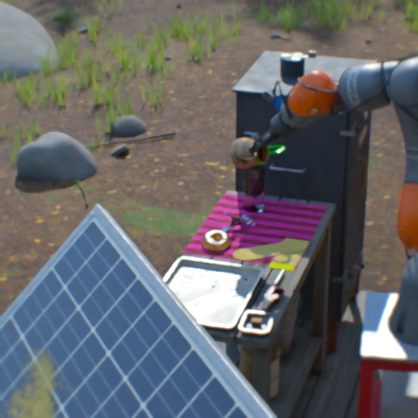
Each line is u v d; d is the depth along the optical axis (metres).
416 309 3.553
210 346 2.292
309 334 4.346
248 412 2.125
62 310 2.721
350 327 4.704
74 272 2.775
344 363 4.468
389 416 3.672
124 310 2.555
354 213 4.455
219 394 2.203
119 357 2.475
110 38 8.905
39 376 2.638
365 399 3.587
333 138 4.180
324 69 4.402
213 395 2.213
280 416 3.883
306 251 3.848
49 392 2.578
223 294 3.589
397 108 3.366
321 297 4.261
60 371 2.593
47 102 7.333
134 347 2.459
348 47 8.030
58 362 2.617
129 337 2.490
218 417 2.171
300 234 3.954
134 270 2.613
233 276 3.692
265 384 3.442
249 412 2.123
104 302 2.624
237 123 4.264
